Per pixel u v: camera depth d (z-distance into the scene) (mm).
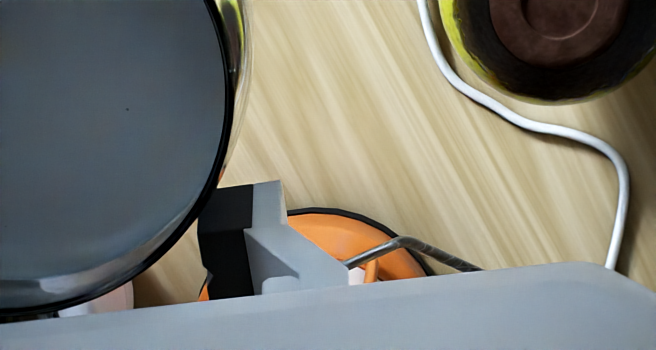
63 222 258
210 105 256
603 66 517
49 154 255
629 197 638
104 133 255
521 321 189
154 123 256
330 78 637
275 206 238
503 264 654
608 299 191
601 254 649
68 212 258
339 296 199
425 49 630
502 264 654
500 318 190
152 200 259
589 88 526
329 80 638
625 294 192
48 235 259
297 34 633
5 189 256
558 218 646
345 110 641
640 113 630
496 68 525
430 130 640
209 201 243
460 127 638
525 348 184
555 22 510
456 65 631
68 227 259
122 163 257
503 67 522
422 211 651
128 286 663
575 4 507
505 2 508
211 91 256
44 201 257
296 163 649
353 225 633
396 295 197
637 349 181
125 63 253
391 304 195
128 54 252
